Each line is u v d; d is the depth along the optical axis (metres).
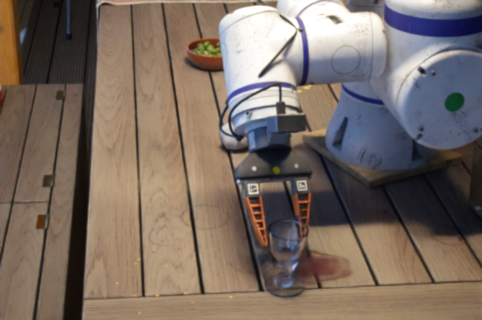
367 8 1.470
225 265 1.313
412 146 1.547
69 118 2.473
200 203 1.472
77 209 2.315
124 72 1.968
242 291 1.260
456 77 1.292
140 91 1.879
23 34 4.409
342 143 1.576
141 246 2.746
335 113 1.614
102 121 1.742
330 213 1.451
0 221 1.988
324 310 1.220
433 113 1.312
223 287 1.265
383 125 1.536
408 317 1.210
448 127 1.327
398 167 1.551
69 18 4.322
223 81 1.936
